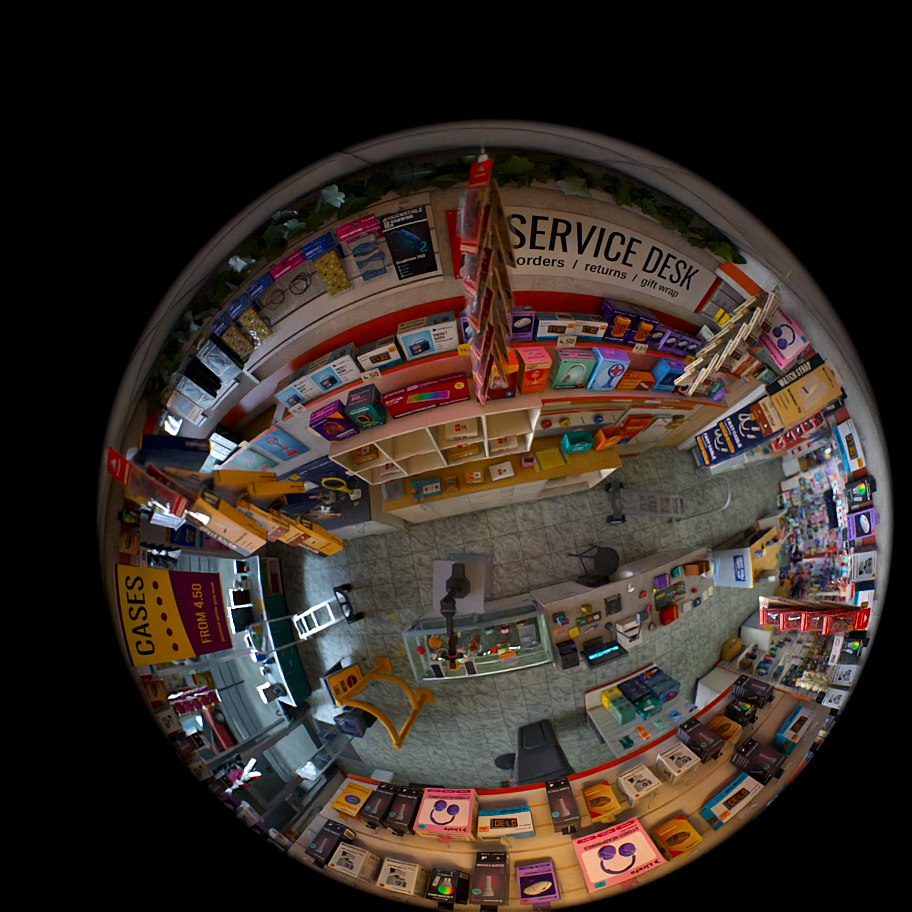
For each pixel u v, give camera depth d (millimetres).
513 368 855
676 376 937
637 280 478
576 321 656
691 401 1102
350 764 1903
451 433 1271
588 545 2671
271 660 1760
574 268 480
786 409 131
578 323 666
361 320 570
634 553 2643
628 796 216
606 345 762
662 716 1453
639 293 550
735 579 1960
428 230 240
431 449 1302
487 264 222
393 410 981
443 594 1779
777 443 574
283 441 1037
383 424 1046
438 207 203
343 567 2633
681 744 307
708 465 383
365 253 251
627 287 530
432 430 1177
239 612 1685
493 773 2012
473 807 297
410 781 1908
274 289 226
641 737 1300
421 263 347
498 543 2687
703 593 1646
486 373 528
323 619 2490
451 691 2342
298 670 2146
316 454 1343
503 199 196
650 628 1589
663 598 1661
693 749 271
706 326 571
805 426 319
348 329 583
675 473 2847
